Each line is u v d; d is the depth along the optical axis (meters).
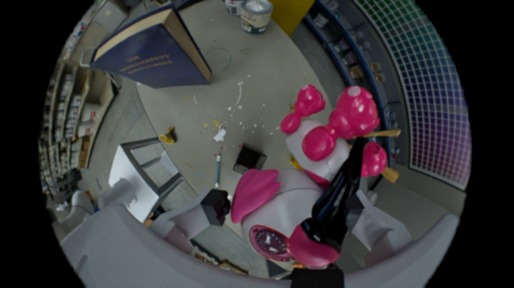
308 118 0.421
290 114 0.104
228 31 0.327
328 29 1.000
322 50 1.197
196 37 0.316
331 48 1.069
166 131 0.377
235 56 0.354
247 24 0.280
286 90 0.395
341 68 1.157
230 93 0.380
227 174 0.430
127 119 1.095
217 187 0.435
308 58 1.212
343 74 1.217
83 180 1.005
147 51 0.117
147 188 0.457
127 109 1.067
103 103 0.842
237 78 0.372
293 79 0.389
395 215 0.904
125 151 0.420
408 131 0.793
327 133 0.057
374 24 0.418
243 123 0.403
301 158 0.080
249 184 0.064
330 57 1.210
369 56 0.797
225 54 0.348
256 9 0.218
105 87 0.790
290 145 0.100
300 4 0.397
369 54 0.791
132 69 0.154
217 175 0.413
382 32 0.408
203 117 0.385
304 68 0.384
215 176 0.427
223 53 0.347
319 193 0.060
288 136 0.111
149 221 1.105
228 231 1.552
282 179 0.067
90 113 0.623
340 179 0.053
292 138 0.102
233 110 0.391
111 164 1.153
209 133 0.397
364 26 0.543
